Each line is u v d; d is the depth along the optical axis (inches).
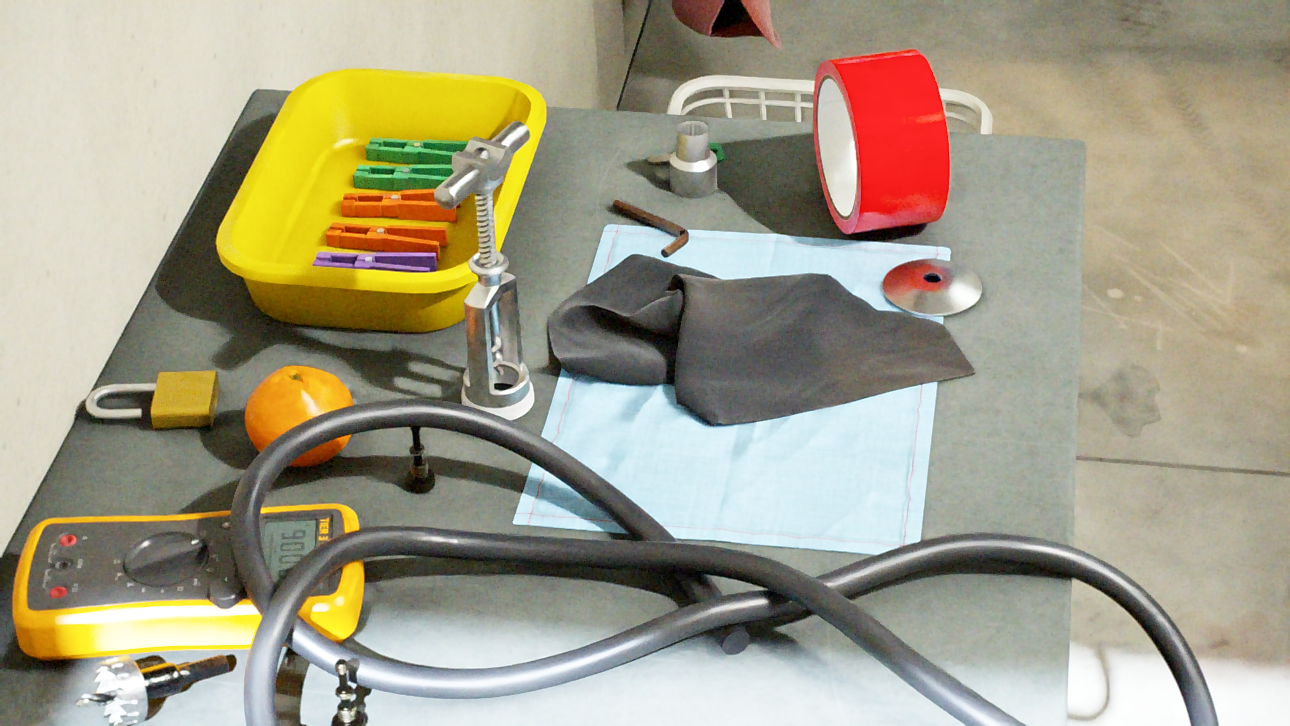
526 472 56.23
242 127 68.22
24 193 54.30
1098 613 101.70
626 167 66.22
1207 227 123.66
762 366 58.56
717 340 58.78
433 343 60.17
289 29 73.06
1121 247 122.43
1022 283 61.66
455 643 51.85
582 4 121.28
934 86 61.21
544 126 67.94
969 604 52.48
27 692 50.94
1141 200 125.69
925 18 140.79
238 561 50.66
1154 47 137.74
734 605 50.89
